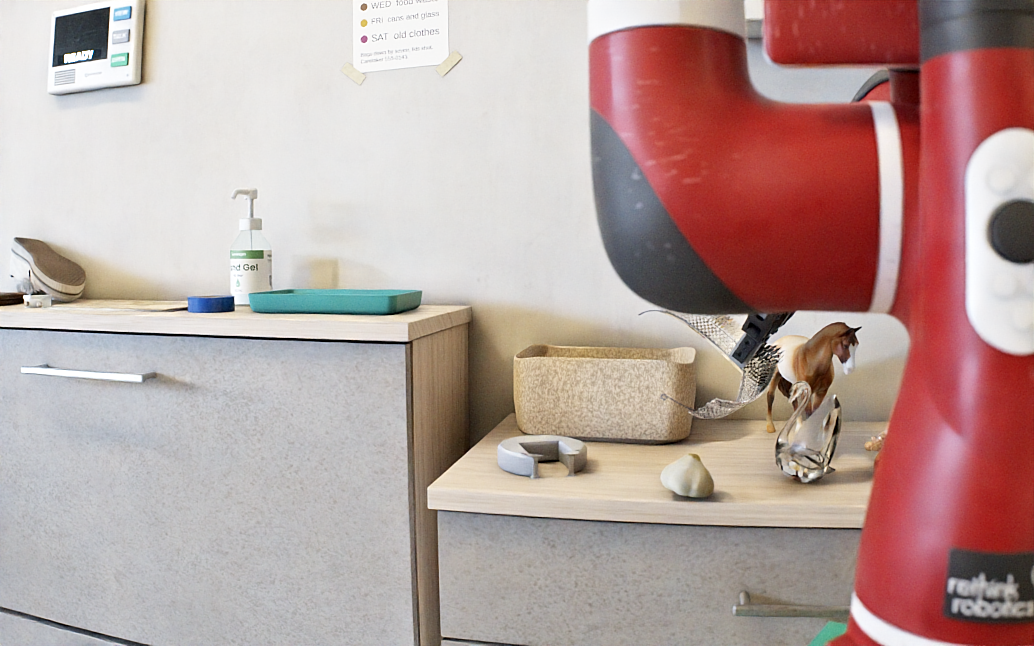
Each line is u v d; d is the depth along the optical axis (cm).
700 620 72.2
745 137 45.5
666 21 46.7
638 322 108.8
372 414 89.1
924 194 40.0
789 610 66.8
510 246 111.6
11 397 100.0
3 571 102.8
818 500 69.7
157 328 92.8
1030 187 34.6
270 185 118.2
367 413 89.2
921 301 40.5
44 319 96.5
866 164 42.7
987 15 35.3
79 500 98.6
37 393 98.9
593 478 78.8
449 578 76.8
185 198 121.4
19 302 111.8
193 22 119.6
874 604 39.2
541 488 75.4
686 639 72.6
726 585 71.5
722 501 70.5
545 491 74.4
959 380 36.6
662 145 46.5
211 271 121.1
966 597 34.6
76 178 125.6
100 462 97.3
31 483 100.3
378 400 88.8
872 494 41.7
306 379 90.4
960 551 35.0
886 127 43.4
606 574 73.7
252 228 110.1
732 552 71.3
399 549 89.5
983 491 34.9
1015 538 34.0
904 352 102.0
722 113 46.3
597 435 93.3
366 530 90.1
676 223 46.3
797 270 45.1
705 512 70.4
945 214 37.7
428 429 95.2
